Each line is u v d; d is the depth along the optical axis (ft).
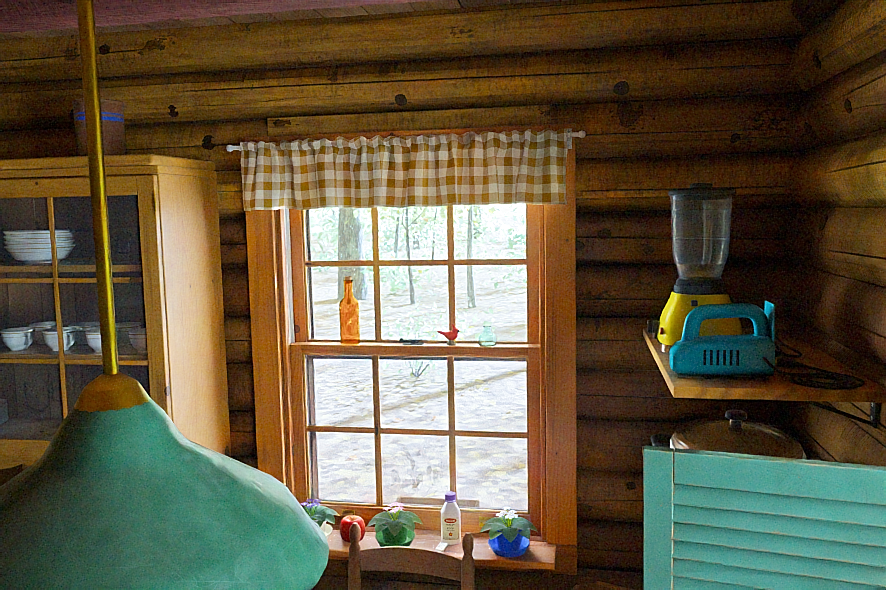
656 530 3.468
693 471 3.382
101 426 2.057
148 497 1.981
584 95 6.976
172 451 2.140
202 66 7.628
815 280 5.986
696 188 5.637
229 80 7.537
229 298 7.748
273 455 7.777
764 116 6.670
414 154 7.004
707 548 3.424
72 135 7.938
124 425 2.076
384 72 7.240
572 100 7.031
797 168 6.411
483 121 7.131
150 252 6.546
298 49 7.368
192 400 7.076
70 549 1.833
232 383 7.866
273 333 7.634
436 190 7.047
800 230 6.296
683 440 5.212
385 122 7.301
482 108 7.120
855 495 3.163
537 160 6.861
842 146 5.484
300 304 7.894
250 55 7.474
